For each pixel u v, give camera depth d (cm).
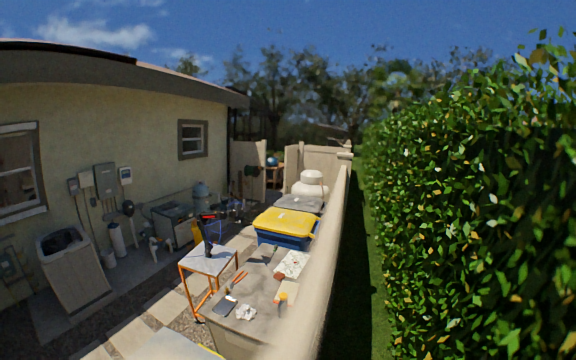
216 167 540.5
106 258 206.4
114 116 240.5
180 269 150.3
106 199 237.6
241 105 544.3
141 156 307.1
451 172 129.3
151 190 336.5
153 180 339.9
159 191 356.6
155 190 346.3
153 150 332.7
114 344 101.9
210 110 482.3
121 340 110.9
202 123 458.7
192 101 414.8
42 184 130.2
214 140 517.3
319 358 137.5
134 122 281.6
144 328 138.8
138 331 131.8
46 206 135.7
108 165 233.6
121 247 245.5
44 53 81.4
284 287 135.0
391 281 237.6
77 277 120.3
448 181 133.4
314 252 38.2
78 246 129.6
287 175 449.2
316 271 32.1
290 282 140.4
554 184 27.2
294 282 145.0
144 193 320.3
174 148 385.7
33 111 104.3
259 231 222.4
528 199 43.2
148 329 139.6
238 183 573.6
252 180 540.5
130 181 280.4
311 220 234.6
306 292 26.9
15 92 68.1
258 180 574.9
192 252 169.3
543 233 29.9
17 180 195.3
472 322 57.1
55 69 105.0
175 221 294.0
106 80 183.2
